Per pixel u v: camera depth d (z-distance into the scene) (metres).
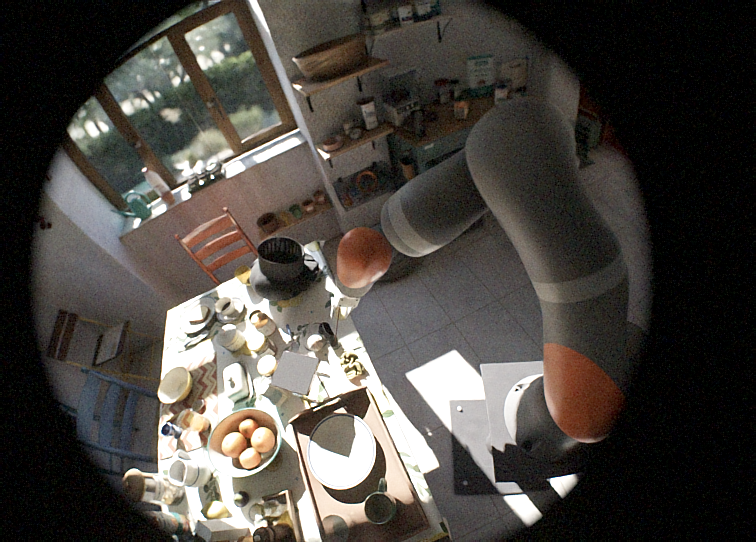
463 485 1.166
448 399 1.440
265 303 1.211
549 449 0.570
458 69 1.799
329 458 0.743
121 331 1.874
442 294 1.843
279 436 0.778
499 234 2.009
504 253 1.895
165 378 1.031
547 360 0.406
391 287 1.998
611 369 0.319
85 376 1.782
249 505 0.730
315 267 1.192
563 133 0.269
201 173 1.839
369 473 0.705
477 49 1.723
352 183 1.929
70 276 1.652
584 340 0.339
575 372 0.352
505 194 0.300
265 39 1.408
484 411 1.338
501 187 0.298
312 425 0.829
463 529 1.055
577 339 0.347
